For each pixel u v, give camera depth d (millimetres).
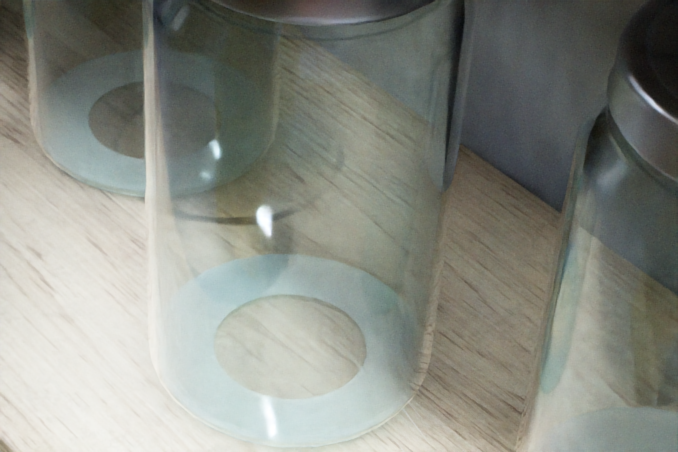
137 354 558
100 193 614
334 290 581
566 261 439
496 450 541
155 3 451
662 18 417
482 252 607
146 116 480
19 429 531
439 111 511
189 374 524
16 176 617
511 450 541
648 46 407
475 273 599
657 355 577
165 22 488
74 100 645
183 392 542
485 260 604
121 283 581
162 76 457
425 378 561
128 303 575
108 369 552
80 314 569
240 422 535
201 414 536
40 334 561
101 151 631
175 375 531
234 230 605
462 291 592
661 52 407
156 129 473
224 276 582
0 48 671
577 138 430
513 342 576
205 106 646
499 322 582
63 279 581
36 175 618
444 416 549
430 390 557
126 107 650
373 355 561
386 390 550
